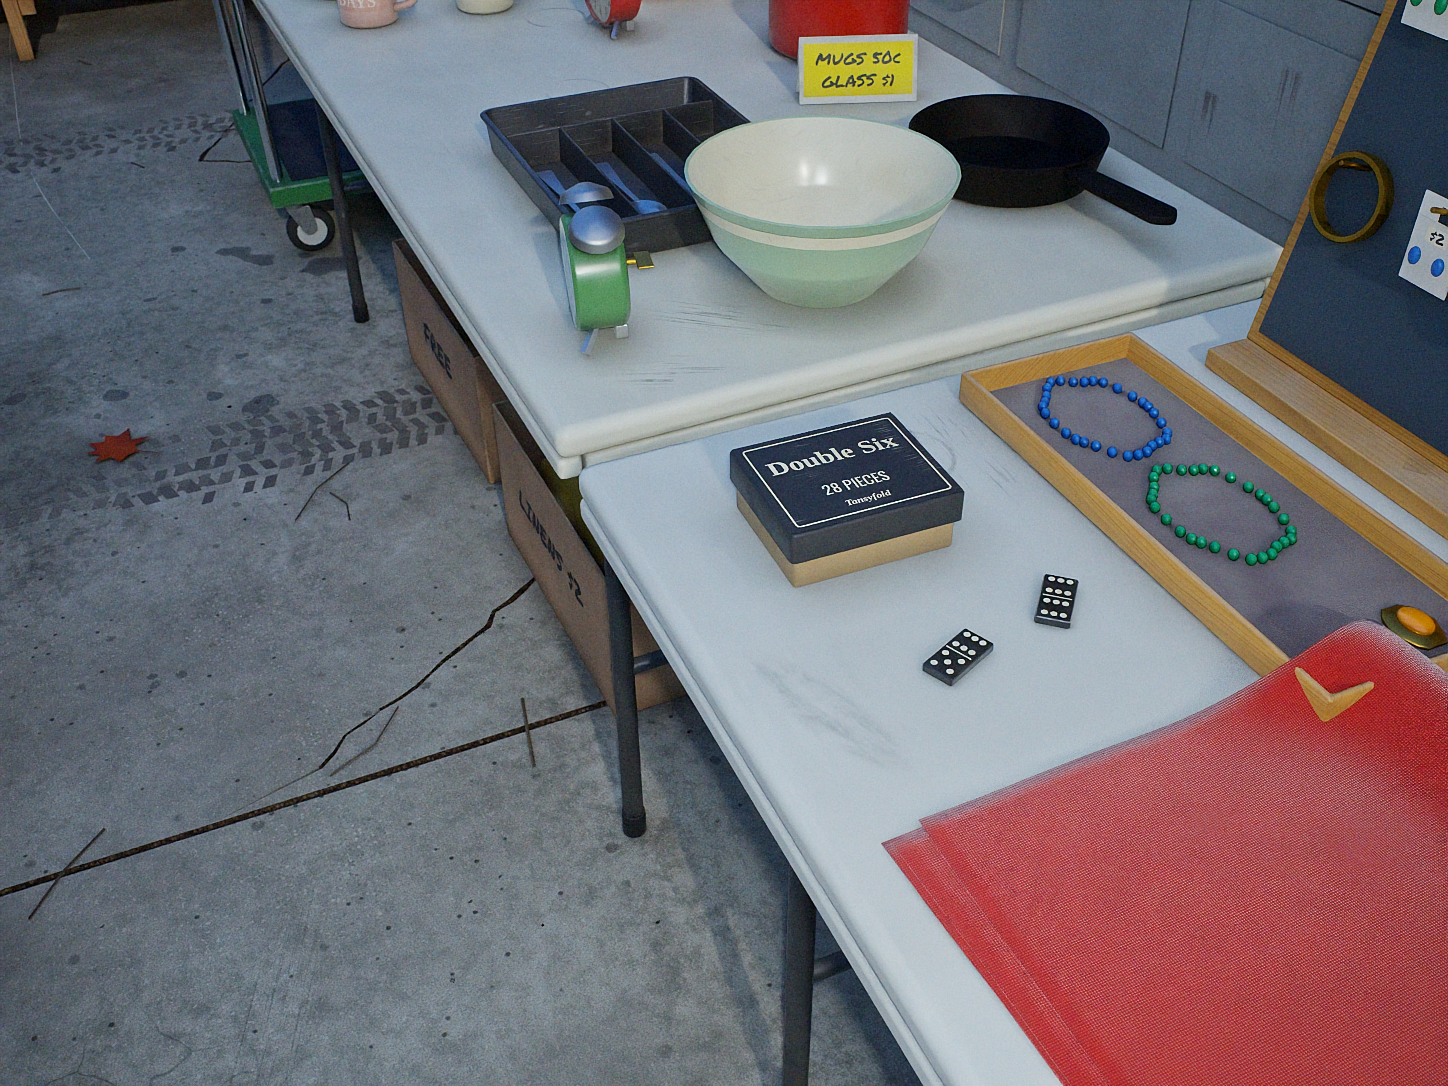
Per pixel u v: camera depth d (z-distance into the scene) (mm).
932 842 801
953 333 1265
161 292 2886
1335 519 1035
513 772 1845
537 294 1323
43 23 4218
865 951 766
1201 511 1042
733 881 1704
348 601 2117
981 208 1464
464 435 2427
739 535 1032
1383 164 1074
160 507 2306
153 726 1914
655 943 1634
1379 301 1093
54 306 2842
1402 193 1067
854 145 1372
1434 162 1041
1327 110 2729
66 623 2082
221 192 3267
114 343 2725
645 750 1874
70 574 2171
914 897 776
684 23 1929
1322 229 1118
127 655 2026
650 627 1014
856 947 786
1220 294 1382
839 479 1000
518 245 1403
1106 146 1467
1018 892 771
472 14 1964
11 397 2573
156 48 4040
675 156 1566
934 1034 713
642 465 1102
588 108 1610
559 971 1605
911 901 774
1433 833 801
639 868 1720
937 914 764
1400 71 1060
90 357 2684
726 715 898
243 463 2404
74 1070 1511
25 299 2866
